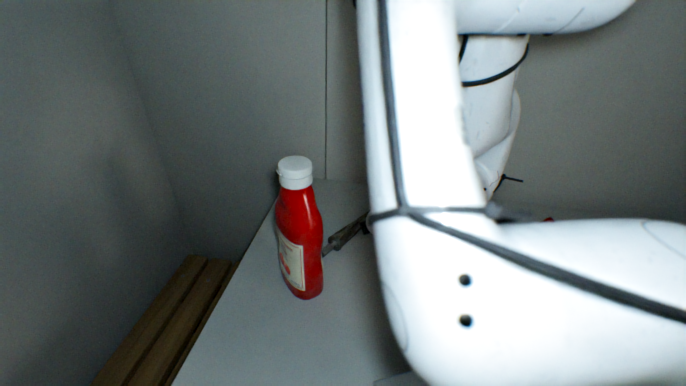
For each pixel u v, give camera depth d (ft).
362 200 2.186
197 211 2.960
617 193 2.186
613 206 2.245
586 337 0.403
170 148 2.596
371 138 0.525
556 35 1.729
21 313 1.729
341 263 1.724
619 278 0.428
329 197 2.202
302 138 2.344
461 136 0.436
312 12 1.861
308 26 1.907
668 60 1.711
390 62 0.439
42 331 1.855
